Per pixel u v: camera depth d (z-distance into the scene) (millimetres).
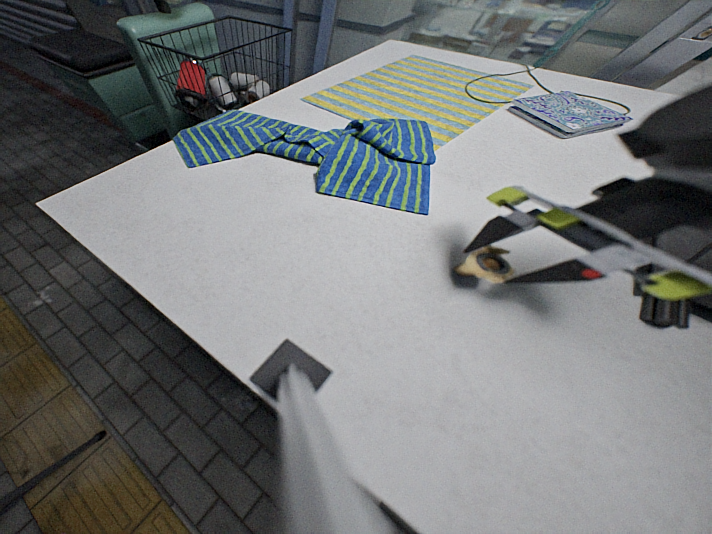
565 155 407
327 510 54
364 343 237
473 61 639
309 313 254
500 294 266
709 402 208
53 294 1057
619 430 198
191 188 365
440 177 376
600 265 181
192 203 347
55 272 1119
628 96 525
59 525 667
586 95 522
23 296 1052
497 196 239
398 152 382
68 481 720
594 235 190
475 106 496
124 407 821
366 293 267
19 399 838
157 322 989
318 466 69
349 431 198
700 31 498
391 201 342
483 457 189
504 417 203
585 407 207
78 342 942
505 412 205
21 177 1505
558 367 224
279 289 270
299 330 245
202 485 712
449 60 644
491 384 217
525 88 541
